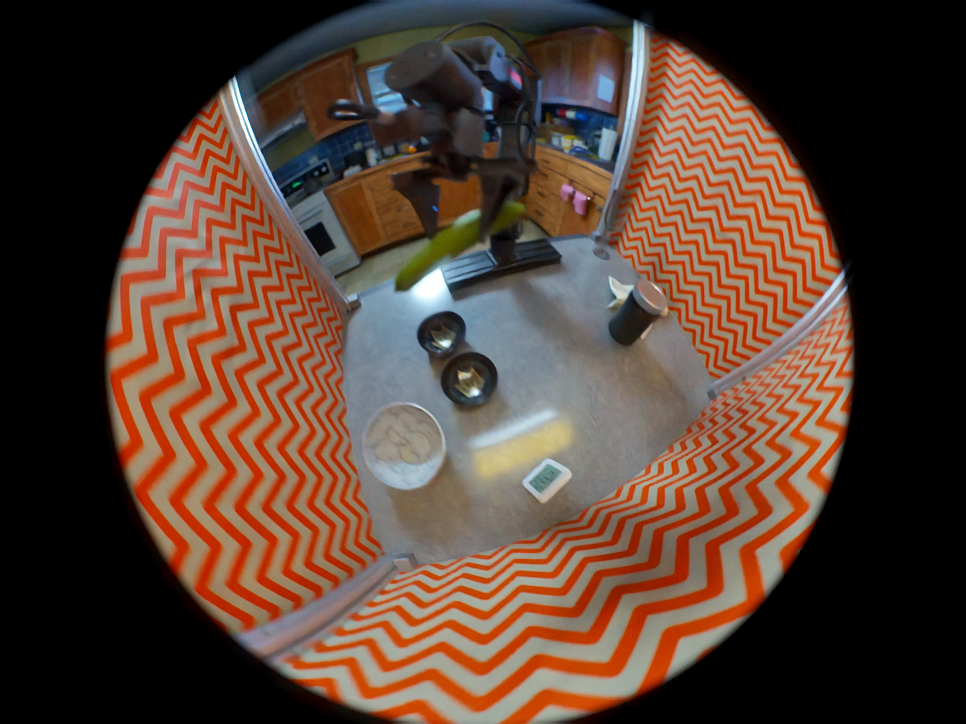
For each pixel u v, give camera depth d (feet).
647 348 1.282
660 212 1.073
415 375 1.299
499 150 0.918
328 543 0.515
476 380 1.225
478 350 1.351
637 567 0.273
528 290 1.560
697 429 0.837
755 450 0.248
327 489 0.717
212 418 0.275
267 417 0.545
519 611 0.298
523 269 1.631
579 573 0.387
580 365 1.263
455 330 1.367
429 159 0.488
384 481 0.841
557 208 4.686
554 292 1.542
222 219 0.294
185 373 0.194
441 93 0.258
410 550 0.821
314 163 3.366
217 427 0.286
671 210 0.960
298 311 0.949
